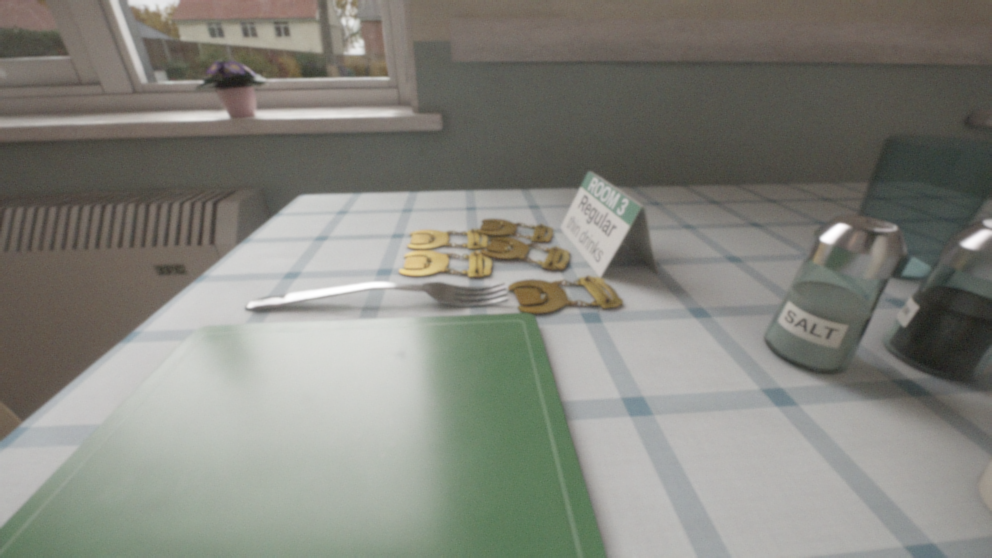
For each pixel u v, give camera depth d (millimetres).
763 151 721
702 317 251
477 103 650
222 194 653
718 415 181
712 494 147
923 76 672
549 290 279
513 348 216
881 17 622
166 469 151
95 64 710
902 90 681
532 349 215
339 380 194
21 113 739
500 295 271
